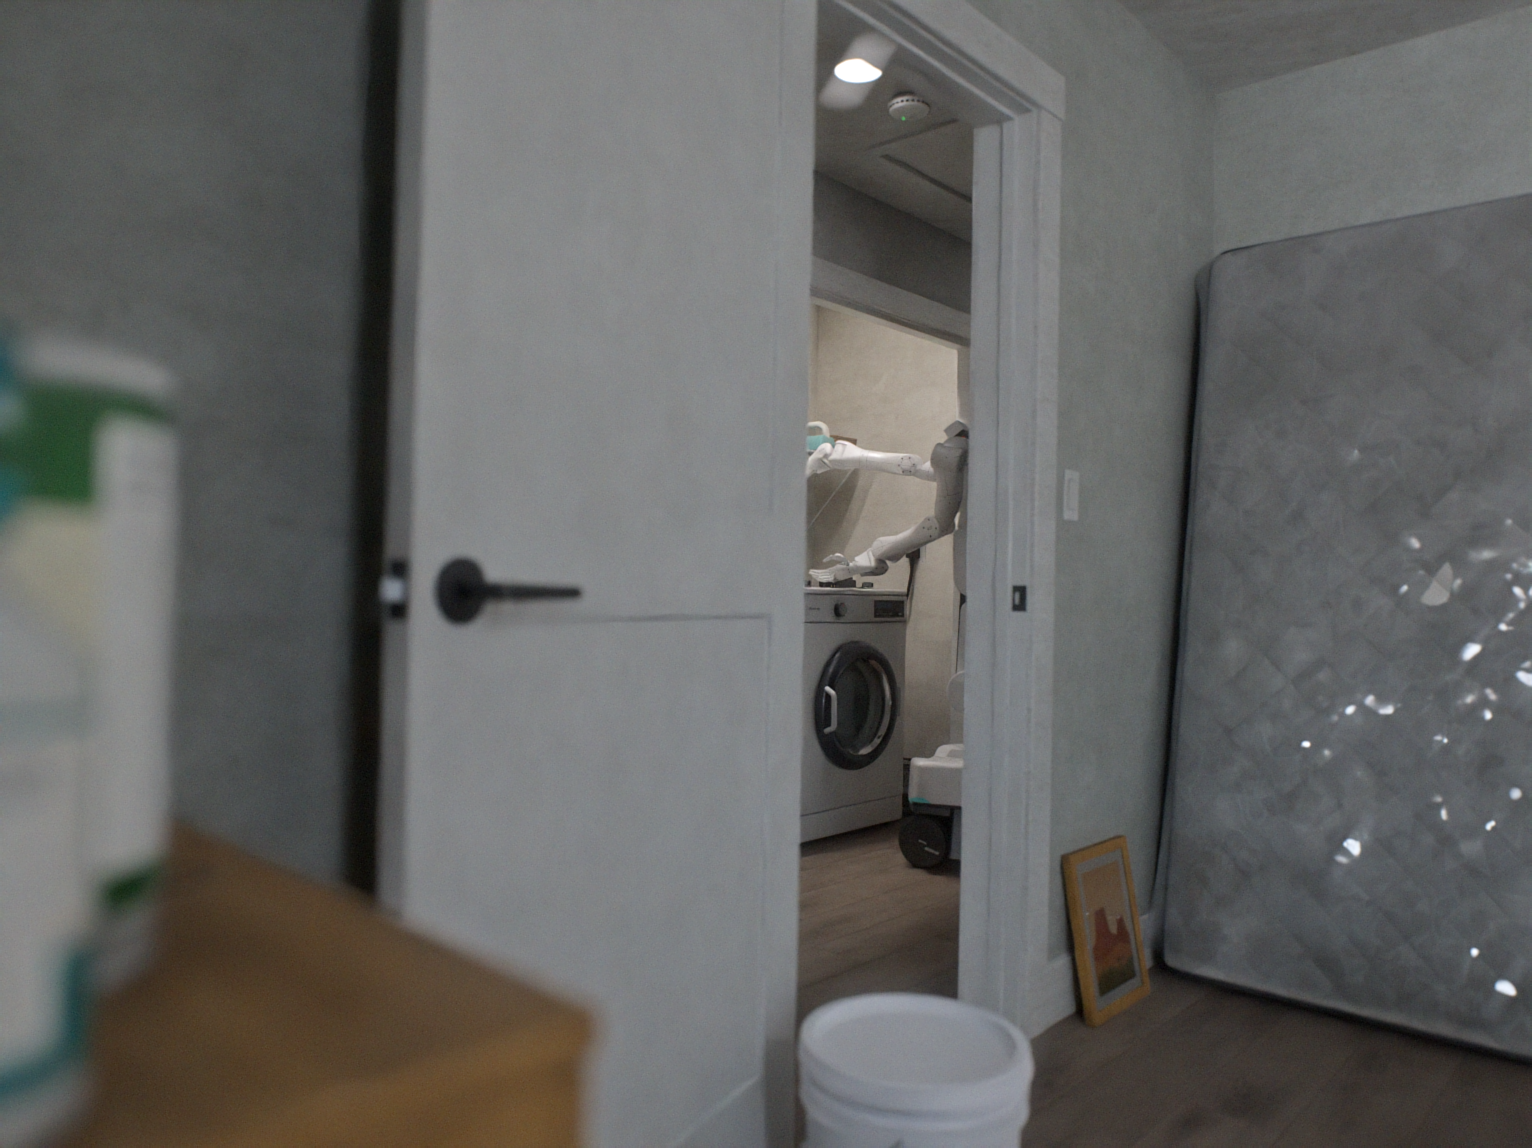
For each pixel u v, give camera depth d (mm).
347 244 1212
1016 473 2369
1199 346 3068
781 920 1642
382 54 1240
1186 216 2995
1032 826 2335
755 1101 1574
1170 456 2918
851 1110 1343
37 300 991
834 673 4094
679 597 1374
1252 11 2697
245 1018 359
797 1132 1918
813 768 4076
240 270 1126
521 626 1118
